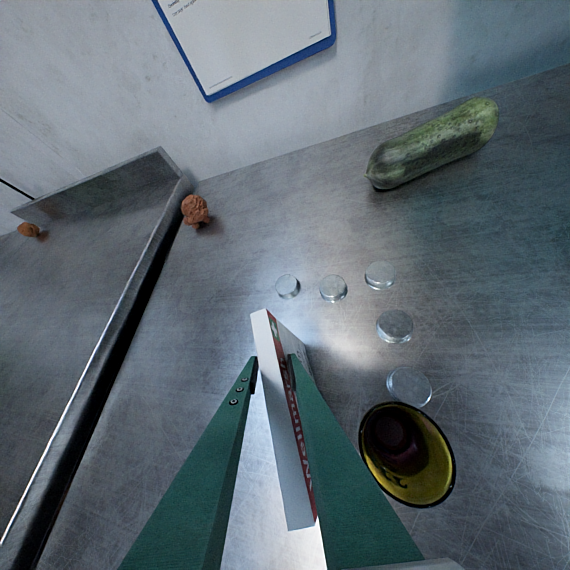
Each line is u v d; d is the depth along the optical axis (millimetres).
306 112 368
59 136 442
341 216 277
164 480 198
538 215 195
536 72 302
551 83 261
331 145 360
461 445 143
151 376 261
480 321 172
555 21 261
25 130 435
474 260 196
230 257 314
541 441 132
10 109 403
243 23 277
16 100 389
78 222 534
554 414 136
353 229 260
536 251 182
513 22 264
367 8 264
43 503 224
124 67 334
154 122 403
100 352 284
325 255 256
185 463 54
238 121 389
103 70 340
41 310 383
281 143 418
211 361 241
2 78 360
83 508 212
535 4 251
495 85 317
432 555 126
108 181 471
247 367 113
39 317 373
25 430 254
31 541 214
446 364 167
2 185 577
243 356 231
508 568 116
